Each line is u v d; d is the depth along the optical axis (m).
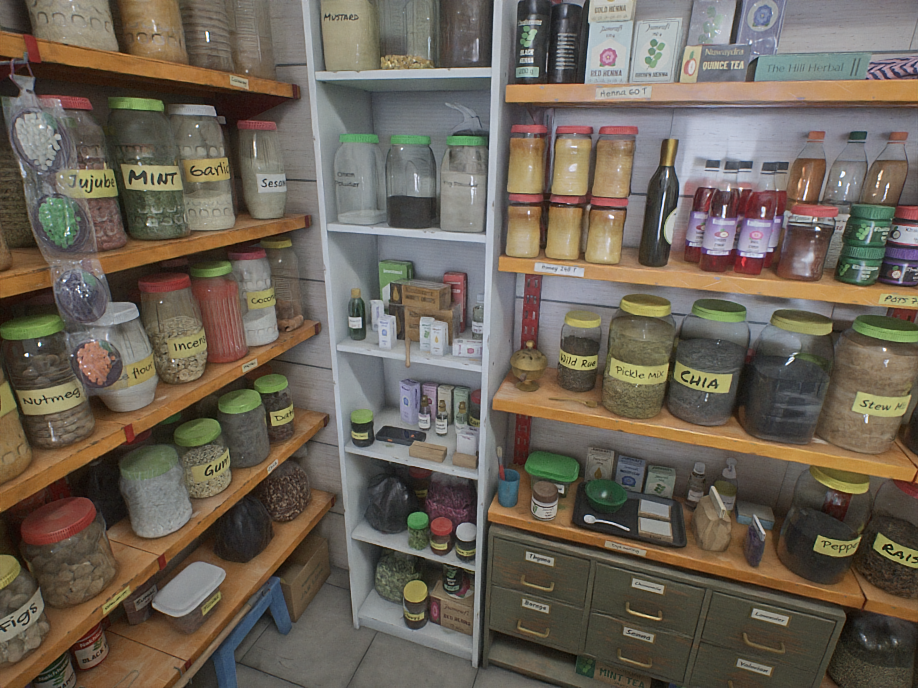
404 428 1.732
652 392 1.270
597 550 1.489
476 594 1.658
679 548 1.400
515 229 1.222
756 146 1.260
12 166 1.023
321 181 1.330
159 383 1.303
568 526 1.473
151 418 1.168
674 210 1.126
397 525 1.717
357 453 1.616
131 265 1.072
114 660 1.371
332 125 1.339
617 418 1.301
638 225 1.407
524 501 1.573
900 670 1.351
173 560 1.698
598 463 1.602
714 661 1.461
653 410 1.293
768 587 1.375
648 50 1.031
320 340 1.807
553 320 1.576
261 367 1.804
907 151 1.173
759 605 1.355
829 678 1.456
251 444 1.557
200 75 1.174
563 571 1.520
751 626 1.384
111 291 1.372
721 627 1.415
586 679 1.684
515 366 1.403
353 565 1.801
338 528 2.105
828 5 1.130
